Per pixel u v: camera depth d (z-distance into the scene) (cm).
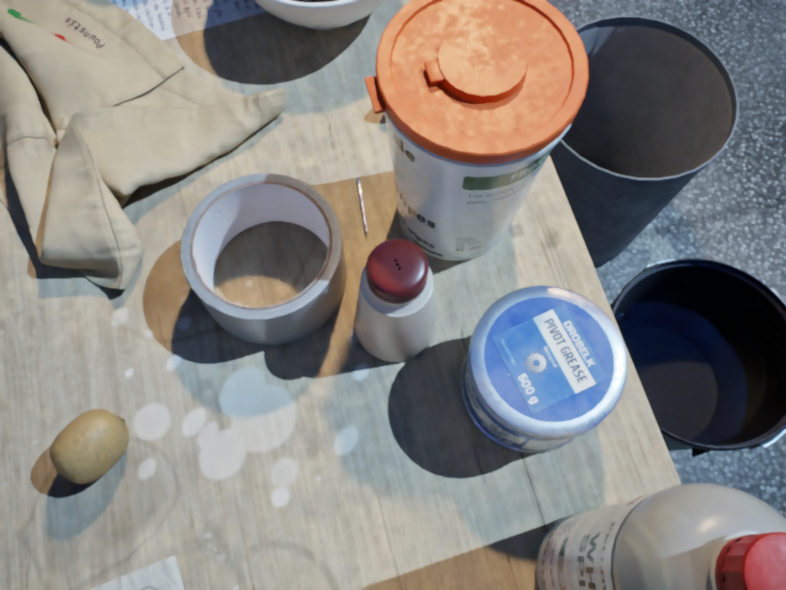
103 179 54.3
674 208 146.5
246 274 54.4
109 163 54.5
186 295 53.7
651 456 49.6
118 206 53.1
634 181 103.7
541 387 43.9
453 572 46.8
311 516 48.0
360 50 62.0
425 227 50.3
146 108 57.6
